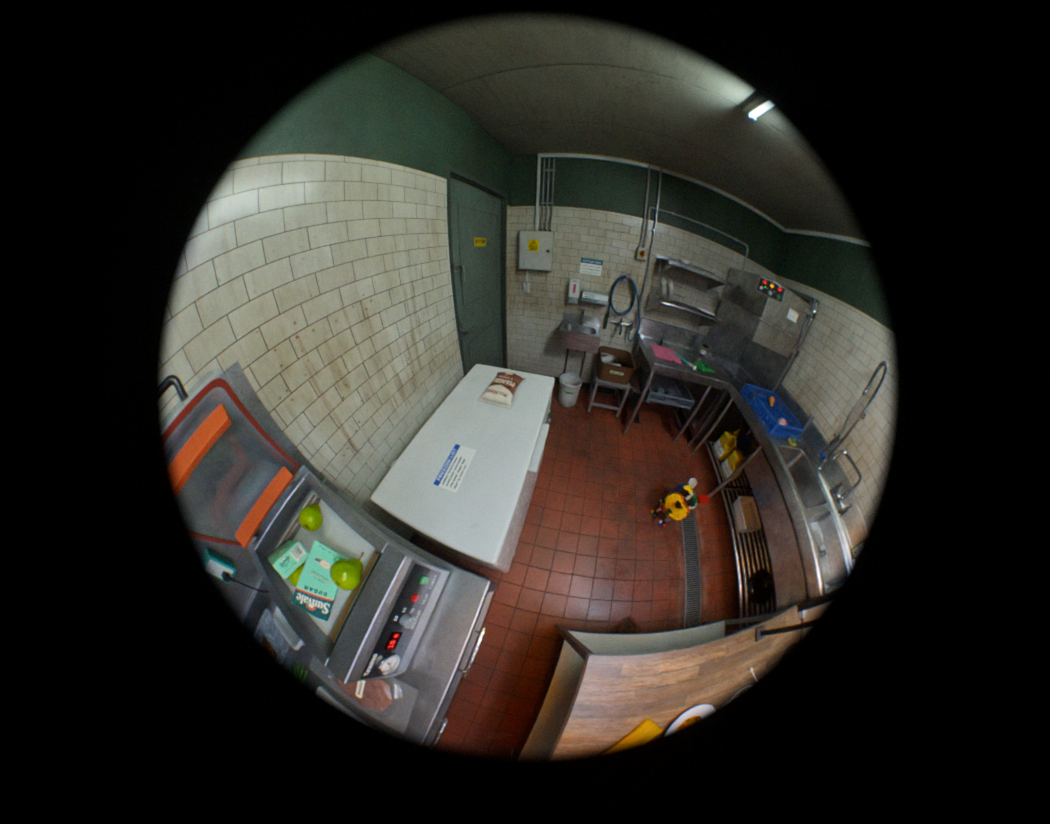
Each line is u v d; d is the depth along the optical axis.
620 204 1.288
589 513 1.339
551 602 0.839
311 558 0.189
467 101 0.418
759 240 0.894
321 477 0.477
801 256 0.566
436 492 0.635
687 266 1.172
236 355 0.177
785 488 0.503
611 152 0.940
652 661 0.198
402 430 0.943
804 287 0.635
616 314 1.920
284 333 0.319
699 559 0.894
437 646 0.231
